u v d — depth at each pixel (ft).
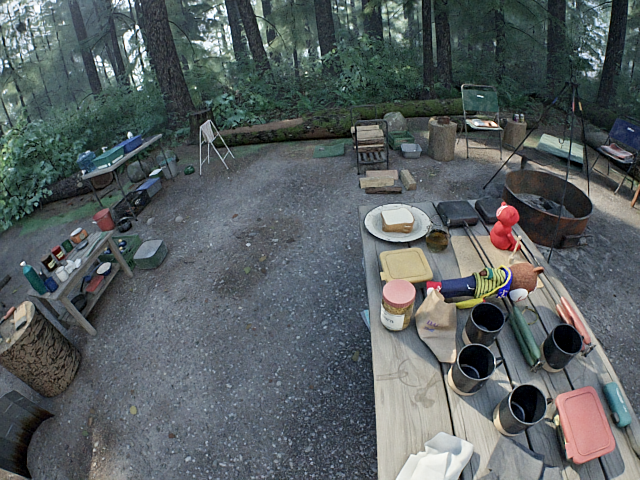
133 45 25.345
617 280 4.237
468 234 2.954
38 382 3.457
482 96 9.862
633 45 20.946
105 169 8.283
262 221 8.484
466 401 1.555
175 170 13.223
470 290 2.105
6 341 2.981
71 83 50.872
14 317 3.495
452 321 2.031
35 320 3.633
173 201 10.808
